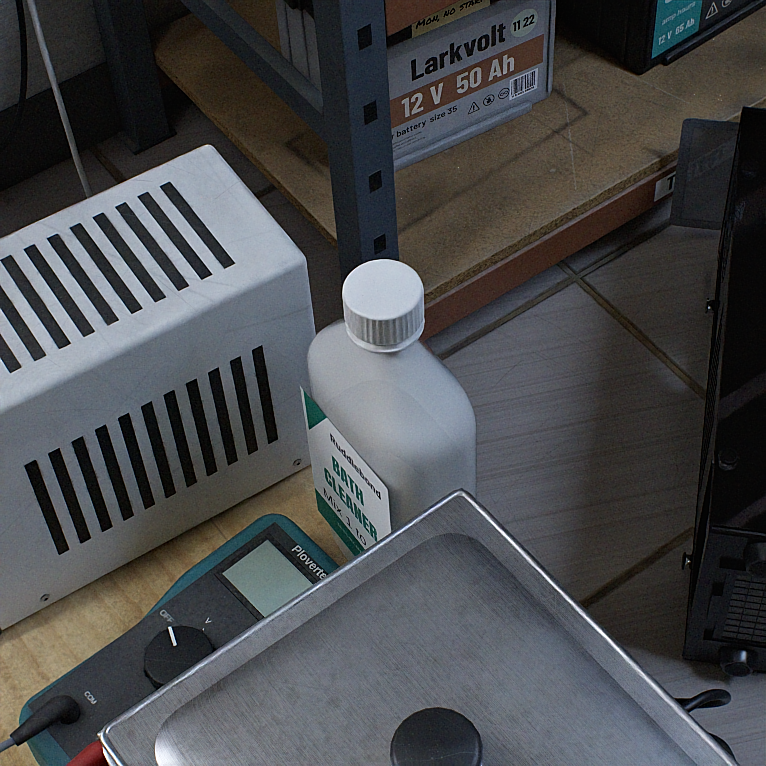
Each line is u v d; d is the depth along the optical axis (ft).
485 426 5.045
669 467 4.916
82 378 2.134
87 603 2.466
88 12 5.520
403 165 5.199
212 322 2.205
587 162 5.193
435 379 2.065
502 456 4.970
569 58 5.509
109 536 2.406
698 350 5.194
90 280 2.213
